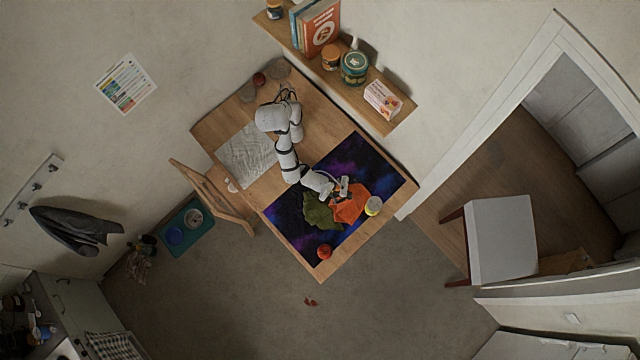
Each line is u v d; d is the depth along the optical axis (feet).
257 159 6.293
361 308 7.763
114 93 4.466
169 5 4.085
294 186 6.130
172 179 7.405
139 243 7.773
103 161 5.261
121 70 4.273
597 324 3.756
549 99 8.079
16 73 2.894
